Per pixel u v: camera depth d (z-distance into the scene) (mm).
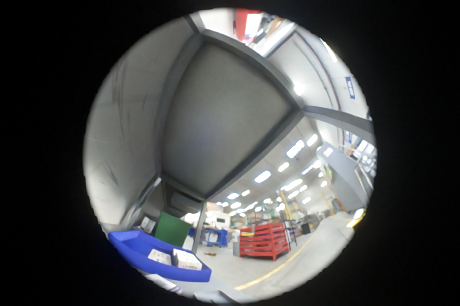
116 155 151
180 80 249
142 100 181
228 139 423
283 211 14069
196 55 181
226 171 559
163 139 440
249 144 431
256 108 323
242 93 290
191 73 235
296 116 270
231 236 5907
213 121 372
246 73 236
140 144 302
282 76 187
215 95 301
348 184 481
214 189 699
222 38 114
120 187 195
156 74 155
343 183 648
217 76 250
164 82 224
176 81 236
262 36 308
